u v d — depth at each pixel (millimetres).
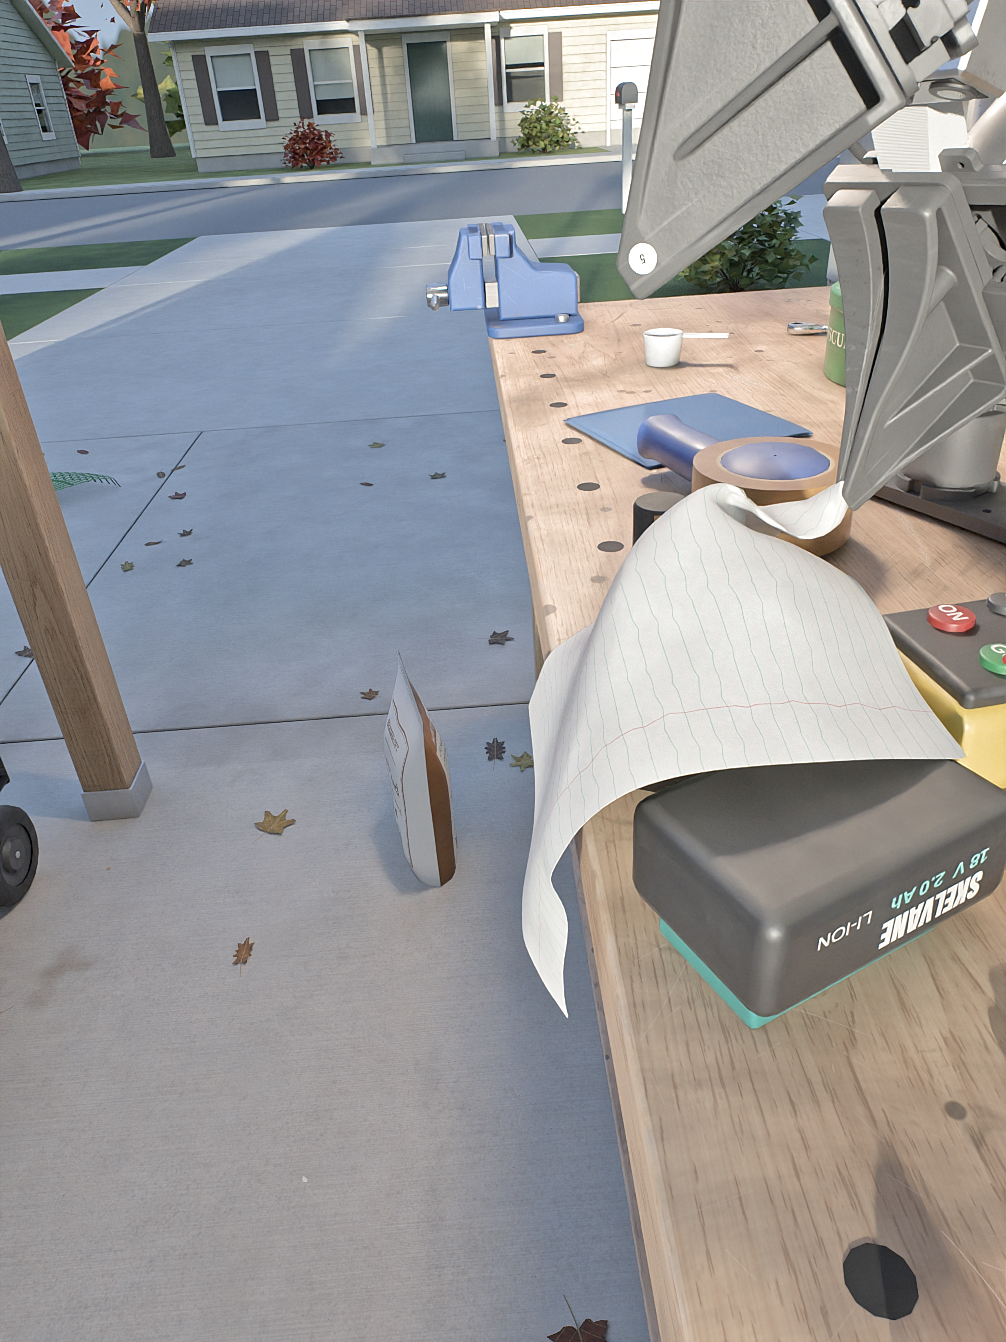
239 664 2352
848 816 313
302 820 1821
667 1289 258
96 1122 1295
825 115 229
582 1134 1240
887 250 370
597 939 388
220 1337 1058
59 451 3982
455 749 1993
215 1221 1170
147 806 1886
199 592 2722
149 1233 1162
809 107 229
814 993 303
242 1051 1380
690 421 879
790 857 298
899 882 296
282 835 1787
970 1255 253
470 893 1629
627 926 359
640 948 350
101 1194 1207
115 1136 1275
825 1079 300
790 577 362
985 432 635
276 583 2745
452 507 3181
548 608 585
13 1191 1217
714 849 303
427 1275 1102
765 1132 286
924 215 334
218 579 2791
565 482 773
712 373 1039
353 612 2560
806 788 327
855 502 408
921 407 399
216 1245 1145
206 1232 1159
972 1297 244
